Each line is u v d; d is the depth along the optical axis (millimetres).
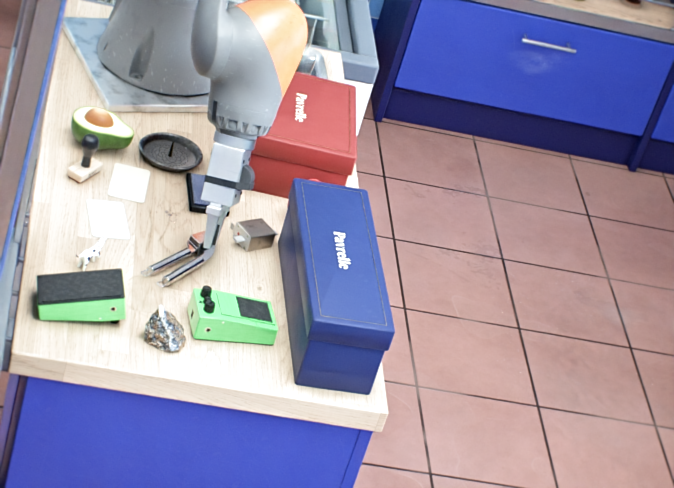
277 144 2900
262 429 2581
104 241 2665
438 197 4836
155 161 2922
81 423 2552
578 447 4085
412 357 4202
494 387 4190
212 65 2539
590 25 4954
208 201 2616
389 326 2524
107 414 2546
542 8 4914
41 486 2616
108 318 2544
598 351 4428
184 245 2776
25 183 2607
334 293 2555
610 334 4505
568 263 4733
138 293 2643
